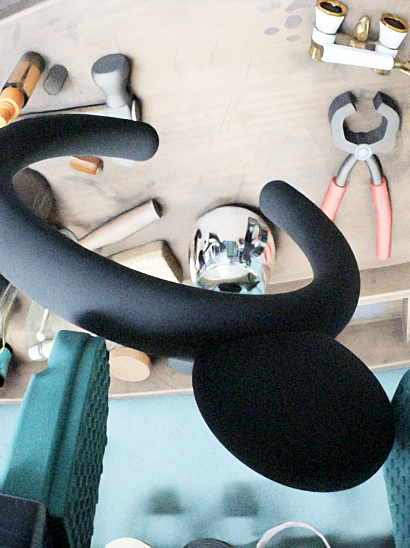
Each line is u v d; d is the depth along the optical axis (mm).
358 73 509
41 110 562
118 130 239
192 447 771
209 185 628
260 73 520
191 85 535
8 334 880
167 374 841
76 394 104
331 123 531
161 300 127
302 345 136
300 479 110
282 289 732
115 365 796
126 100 525
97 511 742
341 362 135
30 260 128
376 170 575
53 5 472
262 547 594
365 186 613
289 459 109
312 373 126
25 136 191
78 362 110
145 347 129
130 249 709
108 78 490
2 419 894
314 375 126
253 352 128
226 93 539
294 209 229
